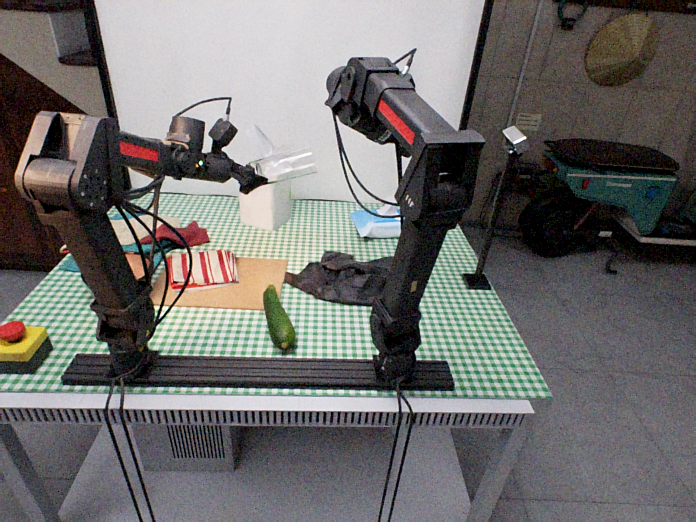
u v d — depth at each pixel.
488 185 2.962
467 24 1.221
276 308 0.911
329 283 1.044
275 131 1.358
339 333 0.924
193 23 1.193
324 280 1.078
